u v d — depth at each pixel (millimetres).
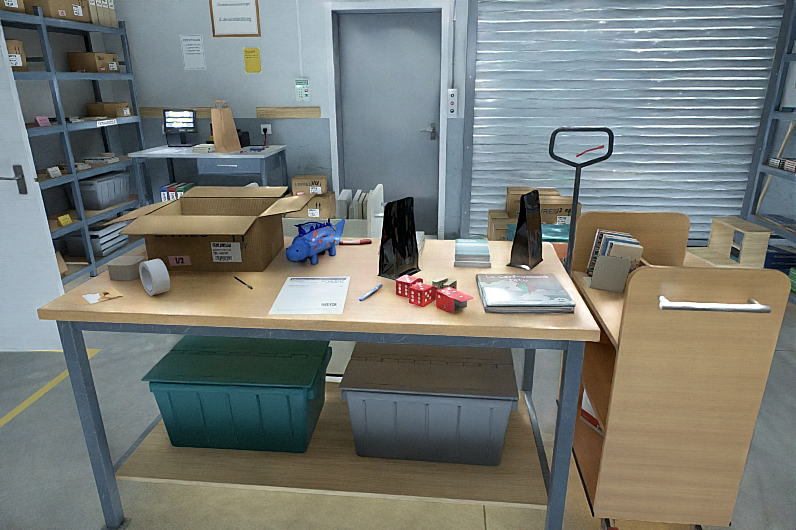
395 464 1865
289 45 4716
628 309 1480
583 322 1435
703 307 1394
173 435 1937
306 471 1835
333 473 1825
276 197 2045
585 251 2089
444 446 1836
